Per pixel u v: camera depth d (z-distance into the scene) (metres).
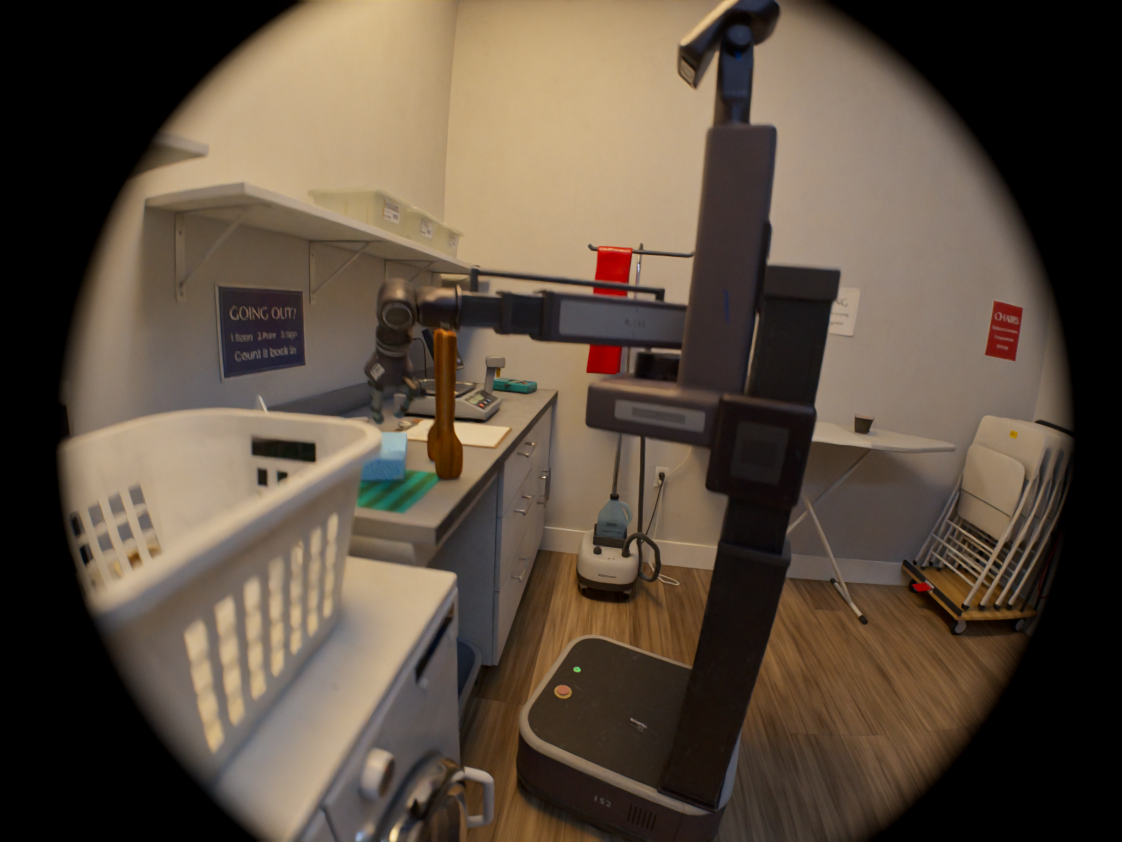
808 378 0.664
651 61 1.823
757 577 0.748
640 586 2.186
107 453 0.462
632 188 1.976
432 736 0.644
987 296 1.882
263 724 0.395
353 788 0.396
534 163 1.994
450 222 2.103
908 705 1.446
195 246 0.821
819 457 2.179
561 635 1.798
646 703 1.181
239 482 0.611
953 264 1.872
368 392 1.576
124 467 0.486
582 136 1.942
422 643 0.577
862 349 2.027
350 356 1.471
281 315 1.114
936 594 1.935
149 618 0.242
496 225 2.084
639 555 2.197
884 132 1.771
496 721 1.363
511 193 2.039
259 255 1.009
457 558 1.381
